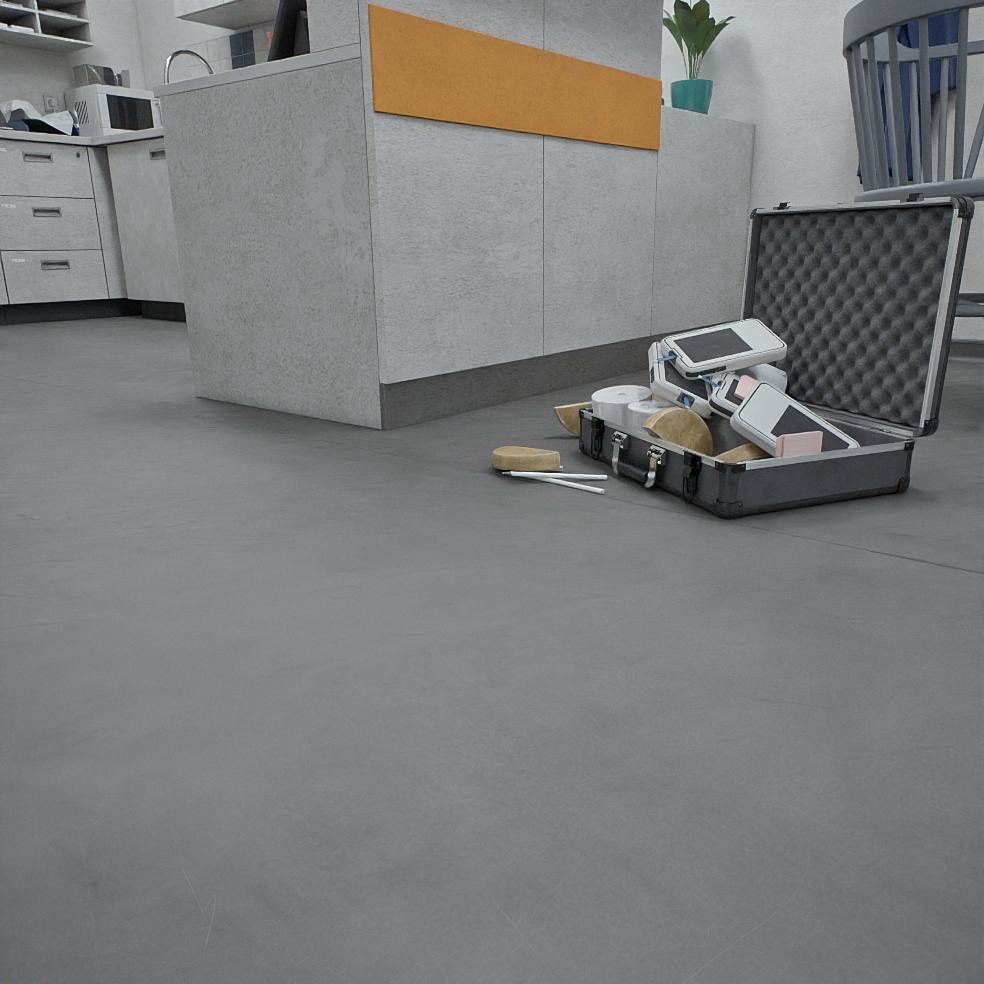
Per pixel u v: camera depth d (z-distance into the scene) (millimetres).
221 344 2129
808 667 800
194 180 2043
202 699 758
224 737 699
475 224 1914
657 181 2480
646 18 2297
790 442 1236
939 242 1273
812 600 946
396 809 608
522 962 479
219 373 2163
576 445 1670
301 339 1929
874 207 1357
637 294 2501
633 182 2383
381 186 1686
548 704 741
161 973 476
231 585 1009
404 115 1696
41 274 4357
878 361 1394
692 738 689
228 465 1554
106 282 4623
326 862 557
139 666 819
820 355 1508
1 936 505
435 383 1914
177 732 708
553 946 489
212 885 540
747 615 911
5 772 659
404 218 1747
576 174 2173
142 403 2166
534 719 718
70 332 3925
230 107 1899
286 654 838
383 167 1682
